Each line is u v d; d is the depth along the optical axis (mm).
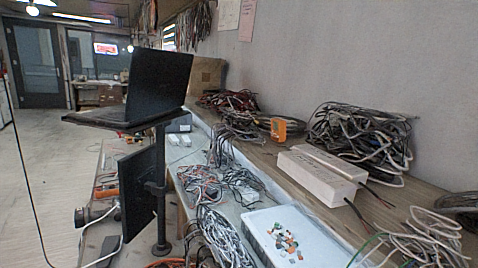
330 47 693
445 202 409
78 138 4380
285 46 881
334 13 674
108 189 1390
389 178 485
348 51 640
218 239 662
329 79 703
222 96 1017
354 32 620
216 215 766
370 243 291
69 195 2670
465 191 434
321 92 734
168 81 834
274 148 597
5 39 5451
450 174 452
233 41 1281
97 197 1354
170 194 1471
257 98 1085
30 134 4352
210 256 644
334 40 679
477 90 412
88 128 4984
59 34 5842
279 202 960
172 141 1467
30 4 1987
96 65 6459
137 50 634
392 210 364
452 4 436
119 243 1057
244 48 1172
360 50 608
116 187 1418
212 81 1303
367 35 588
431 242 241
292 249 625
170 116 920
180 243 1090
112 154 1962
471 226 309
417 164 503
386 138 450
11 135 4221
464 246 302
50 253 1903
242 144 604
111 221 1189
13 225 2156
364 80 602
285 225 734
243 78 1199
